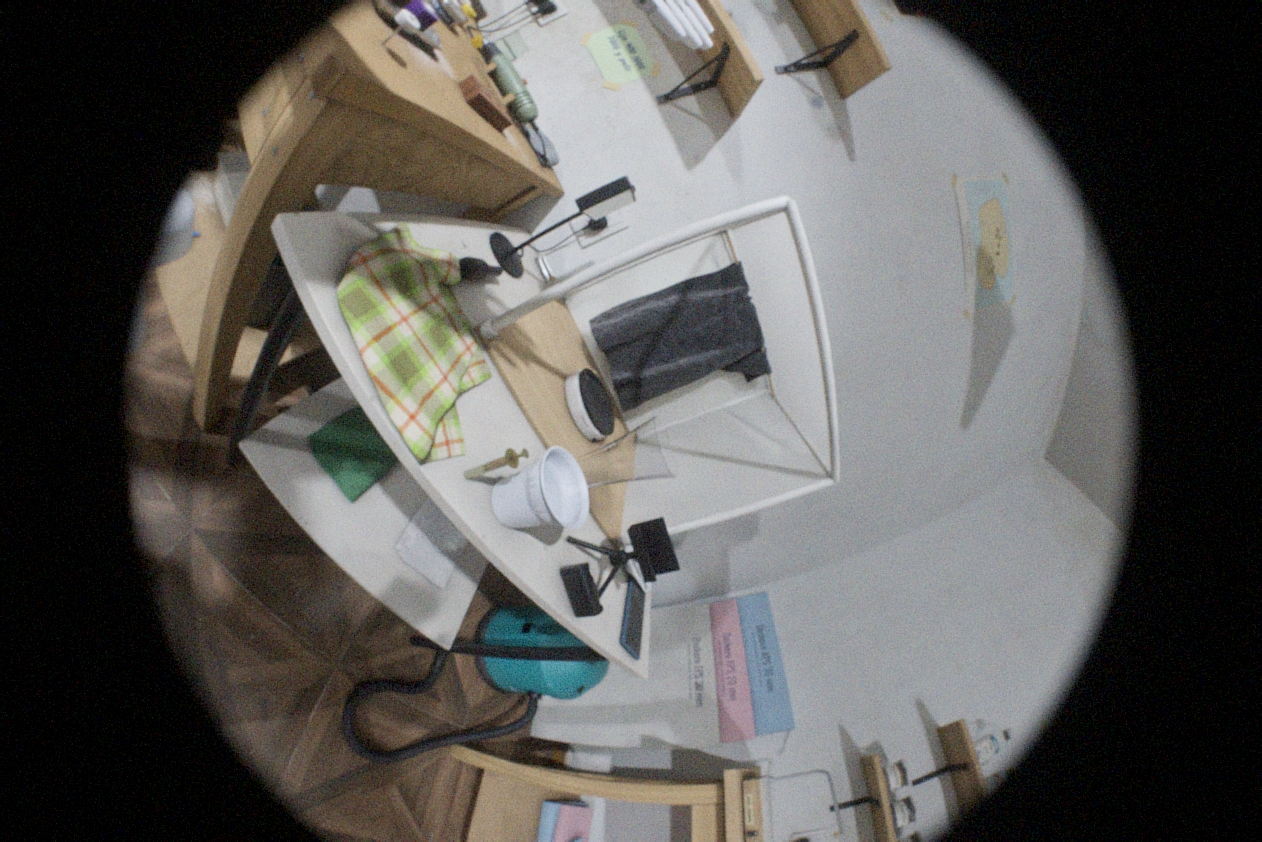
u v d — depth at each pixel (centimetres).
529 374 44.6
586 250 65.4
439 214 60.3
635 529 40.2
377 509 57.8
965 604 69.0
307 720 29.7
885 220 52.5
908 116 35.8
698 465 64.5
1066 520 54.0
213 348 19.9
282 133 9.1
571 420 53.6
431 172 29.0
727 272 58.5
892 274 59.2
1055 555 50.9
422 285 27.1
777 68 37.2
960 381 70.2
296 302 18.5
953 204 44.7
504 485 30.2
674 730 79.7
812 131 44.9
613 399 81.9
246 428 29.6
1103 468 40.2
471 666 81.9
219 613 23.7
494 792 47.7
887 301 63.0
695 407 81.0
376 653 55.7
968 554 81.7
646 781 68.7
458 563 75.2
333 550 44.2
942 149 37.5
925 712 50.9
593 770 80.9
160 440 19.6
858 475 92.4
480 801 43.0
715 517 50.1
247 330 35.9
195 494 26.3
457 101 20.4
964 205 43.5
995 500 87.9
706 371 67.8
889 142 41.5
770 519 104.8
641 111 47.4
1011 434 76.5
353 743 34.6
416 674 63.1
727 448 64.9
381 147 18.7
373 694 48.5
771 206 26.5
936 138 36.4
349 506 51.2
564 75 42.5
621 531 57.6
